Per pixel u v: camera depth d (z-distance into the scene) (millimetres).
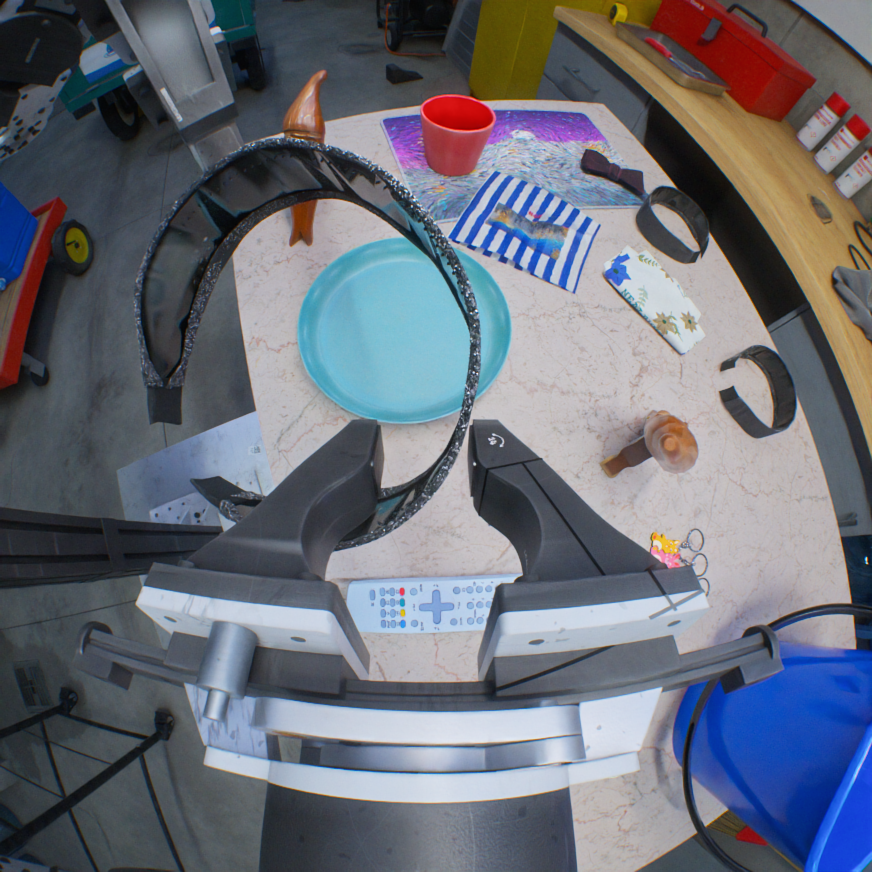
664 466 304
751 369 490
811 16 351
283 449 402
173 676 63
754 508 438
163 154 1436
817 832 115
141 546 383
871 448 421
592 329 471
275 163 105
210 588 63
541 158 543
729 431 460
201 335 1220
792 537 434
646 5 655
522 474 104
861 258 507
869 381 415
